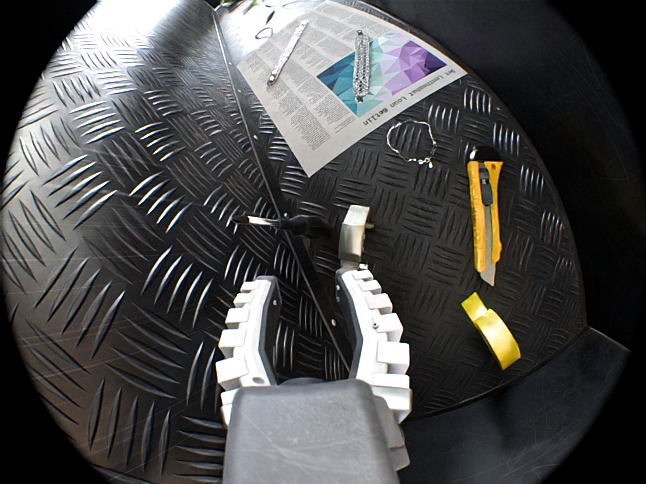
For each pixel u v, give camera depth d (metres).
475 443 0.106
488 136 0.181
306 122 0.277
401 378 0.053
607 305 0.063
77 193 0.053
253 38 0.348
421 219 0.219
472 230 0.195
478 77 0.176
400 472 0.119
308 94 0.277
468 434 0.126
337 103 0.258
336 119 0.259
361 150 0.246
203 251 0.131
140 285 0.078
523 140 0.160
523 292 0.164
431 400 0.201
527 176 0.162
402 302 0.226
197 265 0.121
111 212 0.074
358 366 0.061
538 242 0.157
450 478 0.078
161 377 0.064
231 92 0.293
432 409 0.198
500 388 0.161
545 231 0.152
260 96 0.318
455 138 0.199
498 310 0.178
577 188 0.100
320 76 0.270
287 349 0.156
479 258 0.180
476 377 0.180
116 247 0.072
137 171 0.097
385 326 0.075
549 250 0.149
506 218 0.177
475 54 0.144
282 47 0.306
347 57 0.251
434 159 0.211
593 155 0.061
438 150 0.209
